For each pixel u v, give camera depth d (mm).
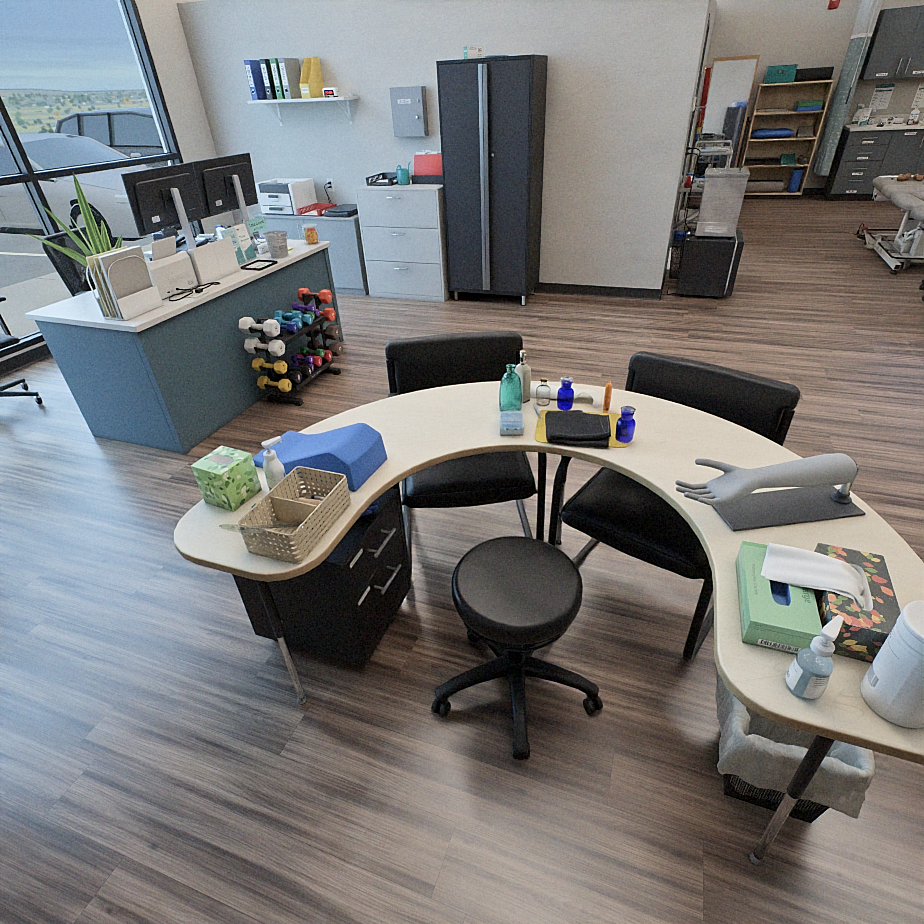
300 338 4038
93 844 1548
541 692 1859
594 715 1785
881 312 4540
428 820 1553
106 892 1454
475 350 2284
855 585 1113
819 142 8349
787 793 1264
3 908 1440
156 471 3068
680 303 4948
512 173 4480
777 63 8043
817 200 8350
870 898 1378
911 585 1223
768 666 1071
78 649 2093
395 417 1942
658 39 4078
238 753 1735
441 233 4946
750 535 1372
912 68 7389
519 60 4060
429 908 1391
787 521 1397
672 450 1697
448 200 4769
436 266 5098
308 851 1505
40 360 4461
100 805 1630
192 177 3516
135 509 2791
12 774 1719
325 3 4689
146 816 1599
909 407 3287
